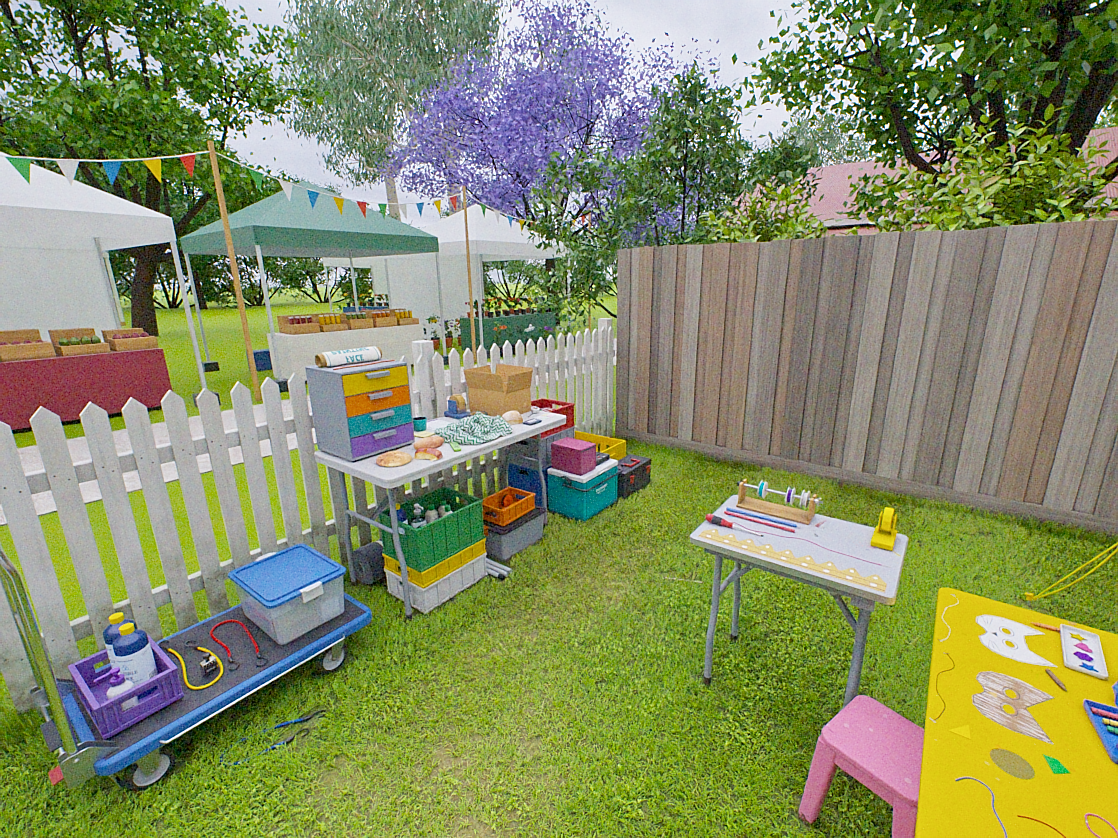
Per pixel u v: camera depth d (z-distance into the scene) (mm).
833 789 1529
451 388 3105
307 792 1543
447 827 1424
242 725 1780
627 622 2264
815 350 3583
